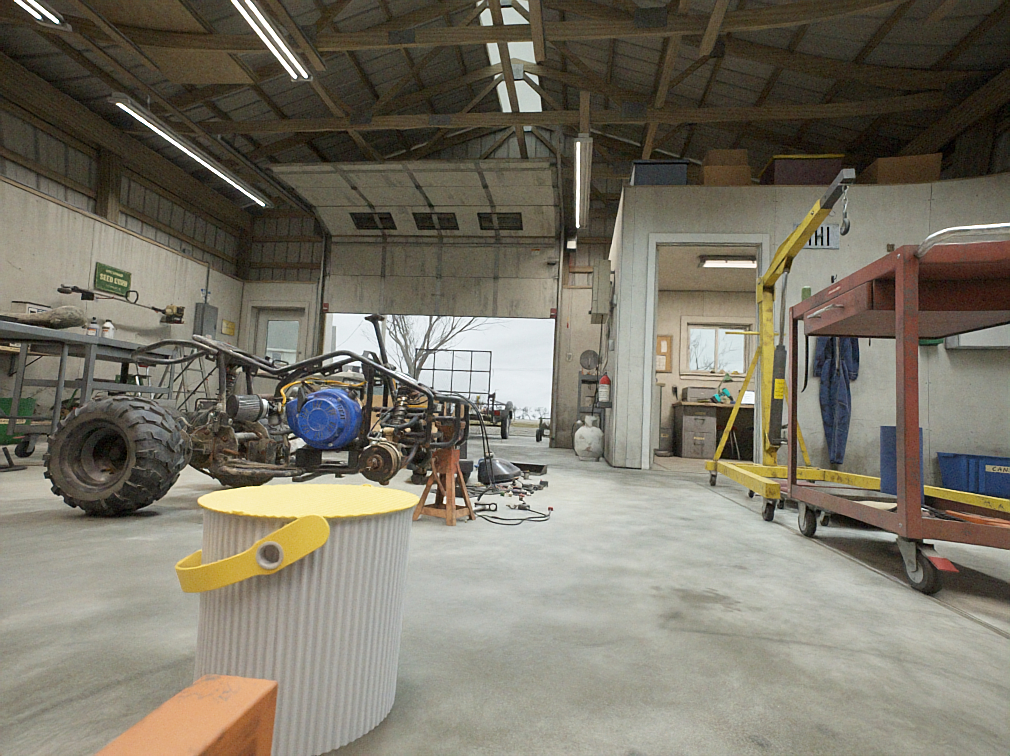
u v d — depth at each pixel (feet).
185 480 8.383
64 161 19.620
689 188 15.633
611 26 14.211
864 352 14.663
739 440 24.615
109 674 2.379
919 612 3.782
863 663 2.845
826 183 15.983
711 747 1.998
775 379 10.732
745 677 2.576
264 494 2.220
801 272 15.043
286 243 29.013
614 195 26.769
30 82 18.294
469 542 5.100
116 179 20.665
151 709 2.109
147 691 2.230
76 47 18.799
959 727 2.422
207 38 15.763
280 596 1.806
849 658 2.887
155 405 5.669
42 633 2.830
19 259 17.621
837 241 14.973
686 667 2.655
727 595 3.866
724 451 24.661
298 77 14.972
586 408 20.180
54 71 19.513
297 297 28.008
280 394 6.666
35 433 11.125
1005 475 13.161
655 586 4.000
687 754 1.946
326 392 6.116
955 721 2.458
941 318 5.098
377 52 21.449
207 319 25.276
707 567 4.640
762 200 15.337
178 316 23.107
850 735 2.184
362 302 27.202
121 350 11.765
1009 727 2.536
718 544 5.616
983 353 14.306
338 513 1.893
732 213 15.418
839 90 18.584
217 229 27.135
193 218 25.417
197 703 1.191
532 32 14.077
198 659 1.925
